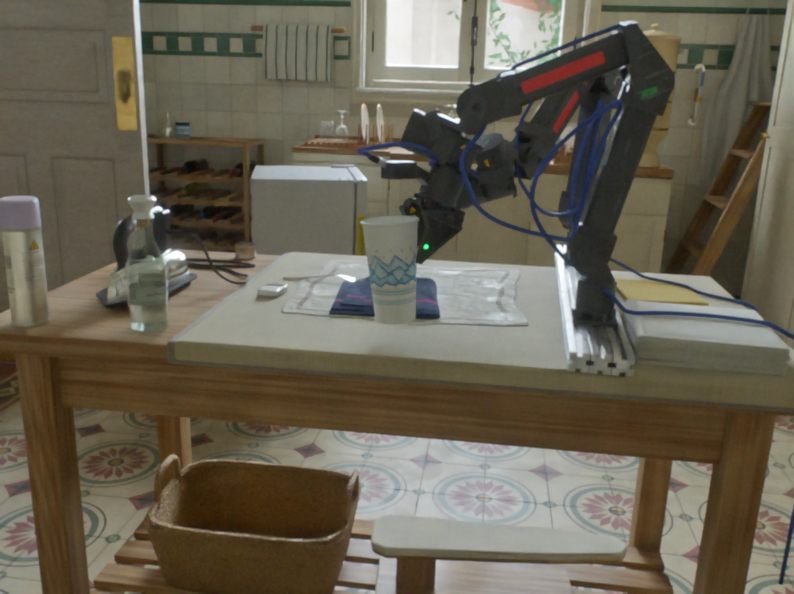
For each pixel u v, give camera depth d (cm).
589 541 149.7
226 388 122.4
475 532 151.6
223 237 431.1
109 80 283.7
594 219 112.9
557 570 157.8
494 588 151.5
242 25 414.0
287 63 408.1
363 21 405.6
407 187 369.0
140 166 290.9
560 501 228.9
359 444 261.4
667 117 346.6
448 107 396.4
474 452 258.2
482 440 118.7
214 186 440.5
